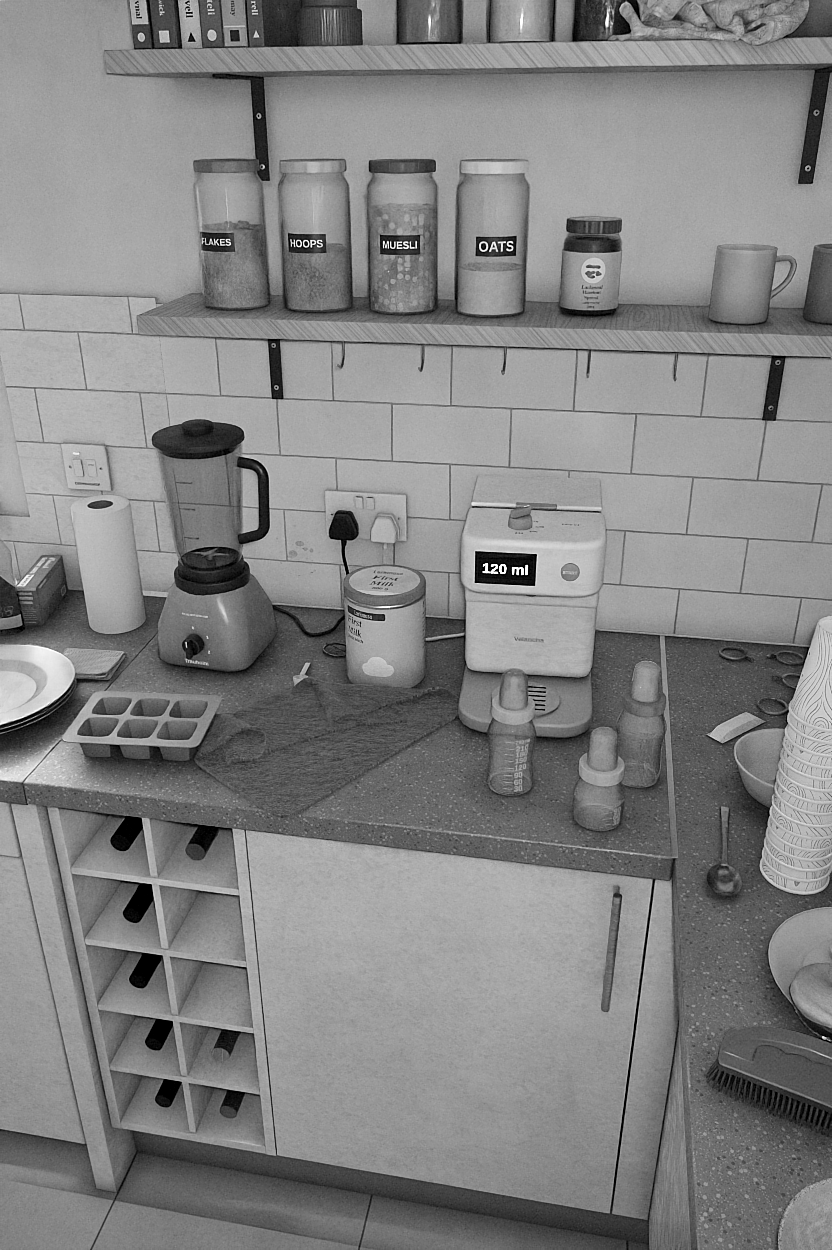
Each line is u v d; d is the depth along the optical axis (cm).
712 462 165.3
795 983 101.5
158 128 159.6
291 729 152.1
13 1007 168.3
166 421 180.3
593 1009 145.8
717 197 149.1
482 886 139.7
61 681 160.0
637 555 174.7
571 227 143.7
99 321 174.4
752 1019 104.2
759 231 150.1
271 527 185.6
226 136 158.3
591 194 152.1
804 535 167.7
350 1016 155.9
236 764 144.7
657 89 144.5
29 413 184.7
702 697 161.2
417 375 168.1
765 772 140.6
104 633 182.2
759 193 147.9
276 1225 179.1
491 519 146.2
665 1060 147.8
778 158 145.5
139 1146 190.5
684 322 143.0
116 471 186.5
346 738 150.5
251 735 149.8
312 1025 158.4
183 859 154.8
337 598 189.5
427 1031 154.2
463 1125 162.0
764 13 121.4
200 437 156.7
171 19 132.7
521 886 138.4
